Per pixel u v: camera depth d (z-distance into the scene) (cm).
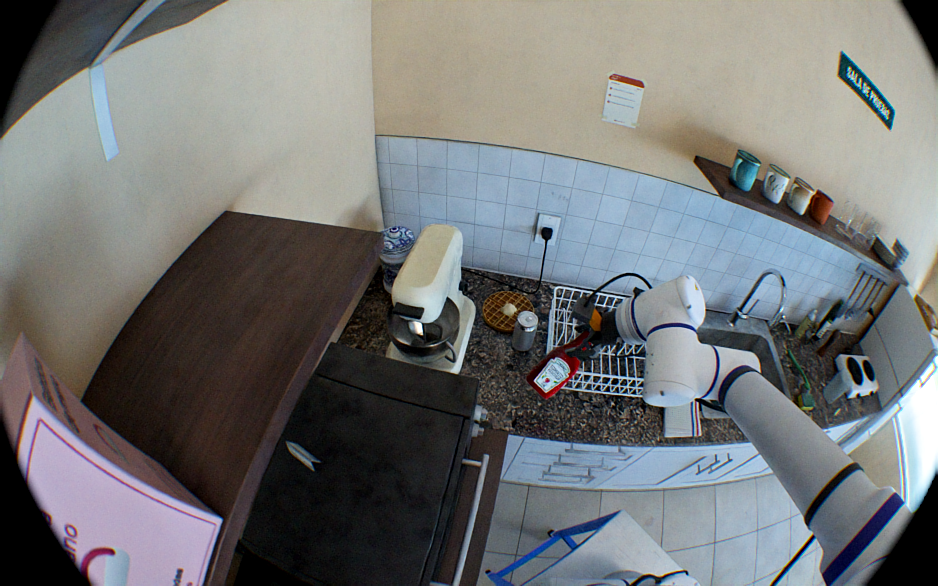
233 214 47.0
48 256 11.7
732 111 71.3
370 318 110.1
